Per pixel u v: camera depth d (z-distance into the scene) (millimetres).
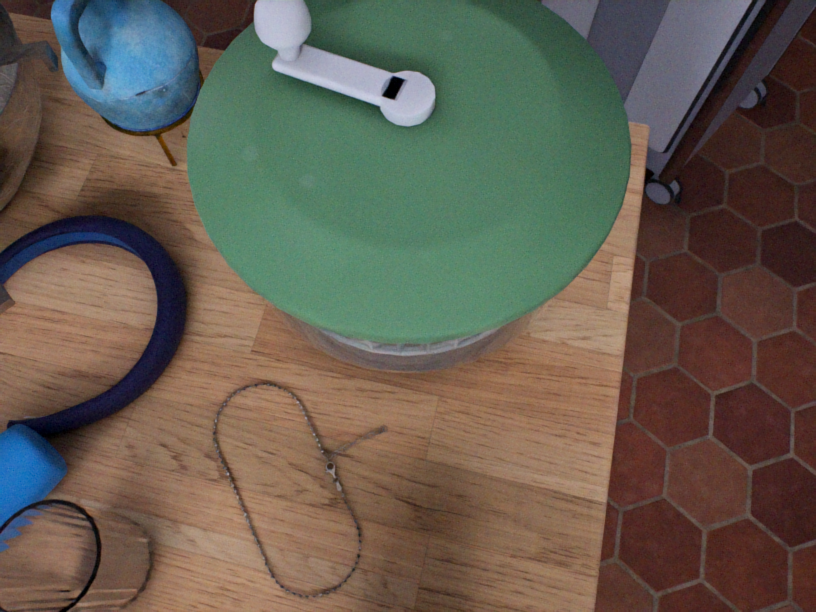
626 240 556
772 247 1553
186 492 485
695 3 1040
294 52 379
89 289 547
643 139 593
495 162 372
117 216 573
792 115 1691
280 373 518
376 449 494
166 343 505
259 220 370
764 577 1287
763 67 1450
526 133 379
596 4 1175
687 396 1423
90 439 501
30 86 513
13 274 554
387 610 453
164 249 539
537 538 469
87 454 496
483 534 470
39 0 1883
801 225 1573
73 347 529
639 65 1197
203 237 564
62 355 526
